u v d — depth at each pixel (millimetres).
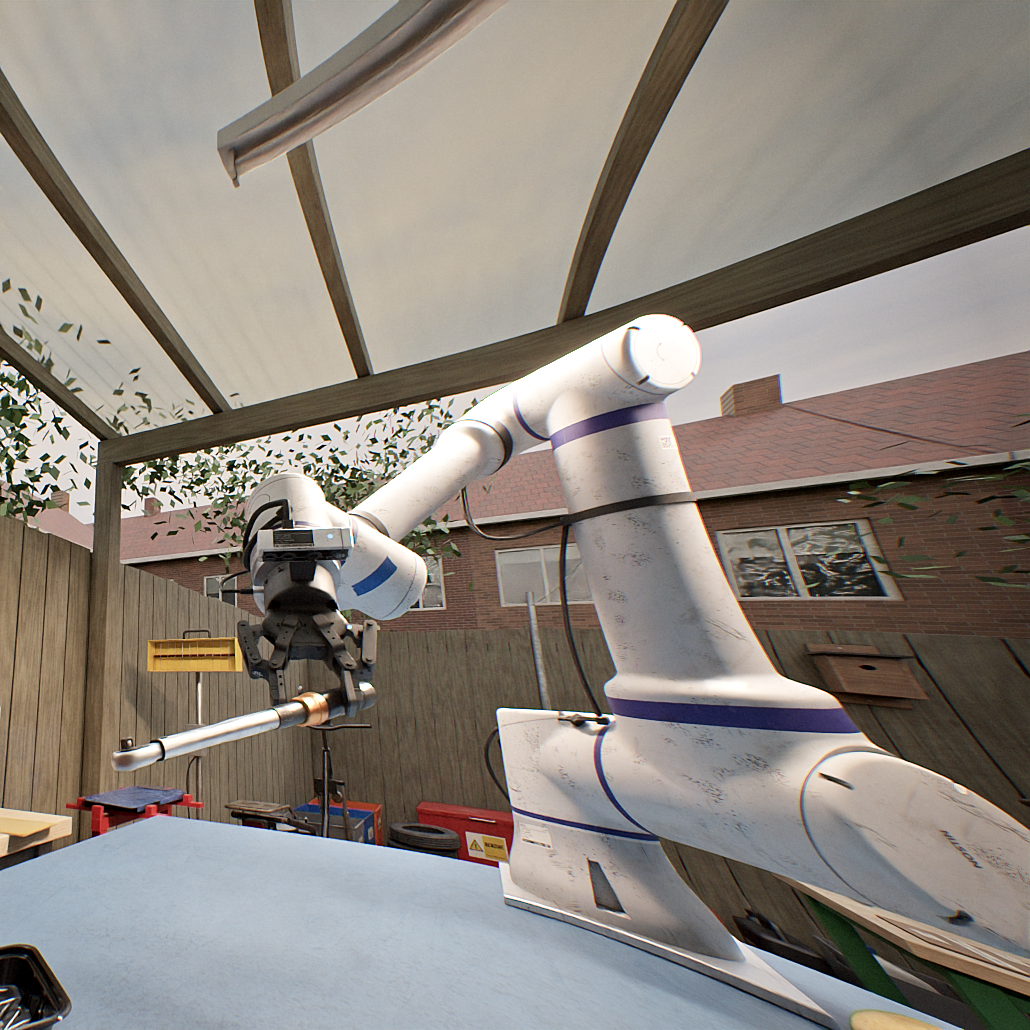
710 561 905
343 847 1268
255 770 4090
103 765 2341
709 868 4227
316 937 791
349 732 5269
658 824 929
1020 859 848
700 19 1312
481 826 4294
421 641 5134
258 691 4304
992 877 831
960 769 4051
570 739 1005
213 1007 614
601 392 947
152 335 1991
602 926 948
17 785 2048
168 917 838
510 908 980
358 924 844
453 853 3955
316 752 5371
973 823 848
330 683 5427
